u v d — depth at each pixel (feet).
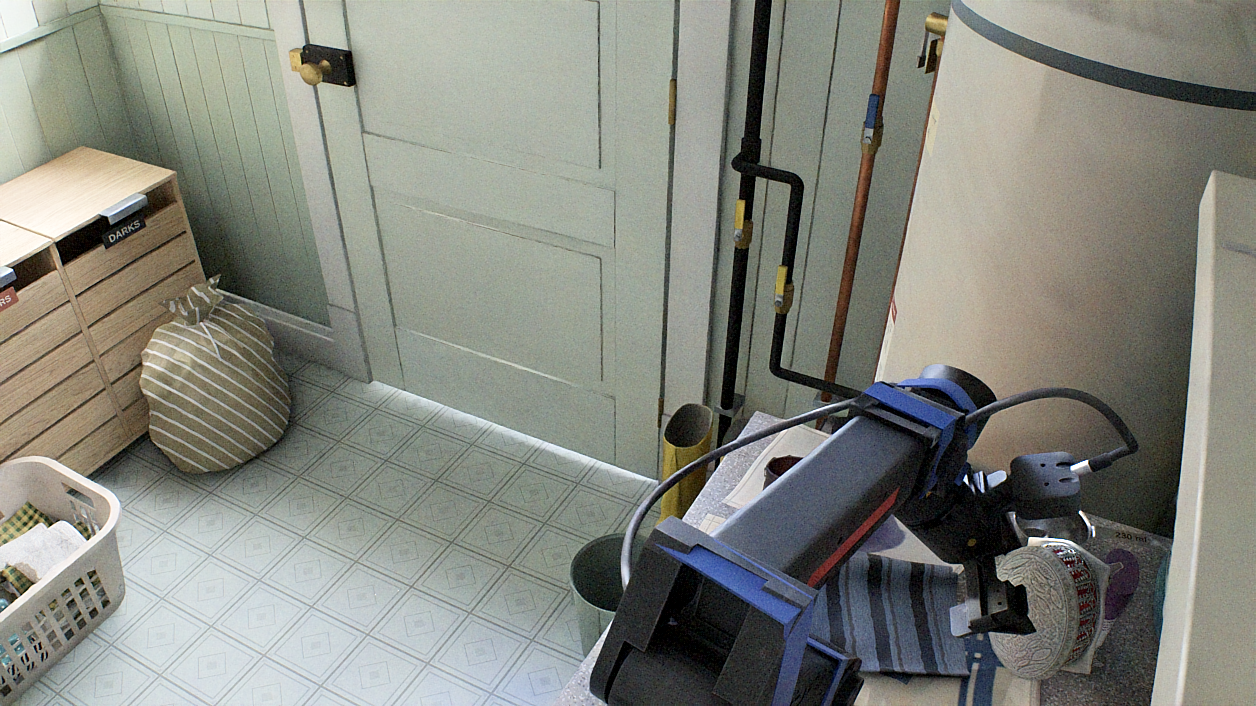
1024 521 3.380
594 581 6.295
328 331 8.506
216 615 6.502
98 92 7.732
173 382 7.042
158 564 6.847
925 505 2.284
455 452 7.921
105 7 7.406
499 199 6.662
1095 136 3.009
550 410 7.717
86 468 7.346
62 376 6.896
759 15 4.914
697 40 5.308
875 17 4.853
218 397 7.206
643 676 1.576
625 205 6.207
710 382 6.853
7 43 6.798
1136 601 3.136
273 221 8.029
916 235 3.951
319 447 7.927
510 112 6.203
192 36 7.181
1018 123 3.187
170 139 8.043
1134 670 2.910
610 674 1.608
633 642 1.585
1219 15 2.704
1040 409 3.687
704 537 1.577
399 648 6.353
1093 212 3.152
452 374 8.019
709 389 6.896
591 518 7.364
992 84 3.231
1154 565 3.265
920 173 3.932
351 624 6.497
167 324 7.258
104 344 7.176
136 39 7.502
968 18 3.288
